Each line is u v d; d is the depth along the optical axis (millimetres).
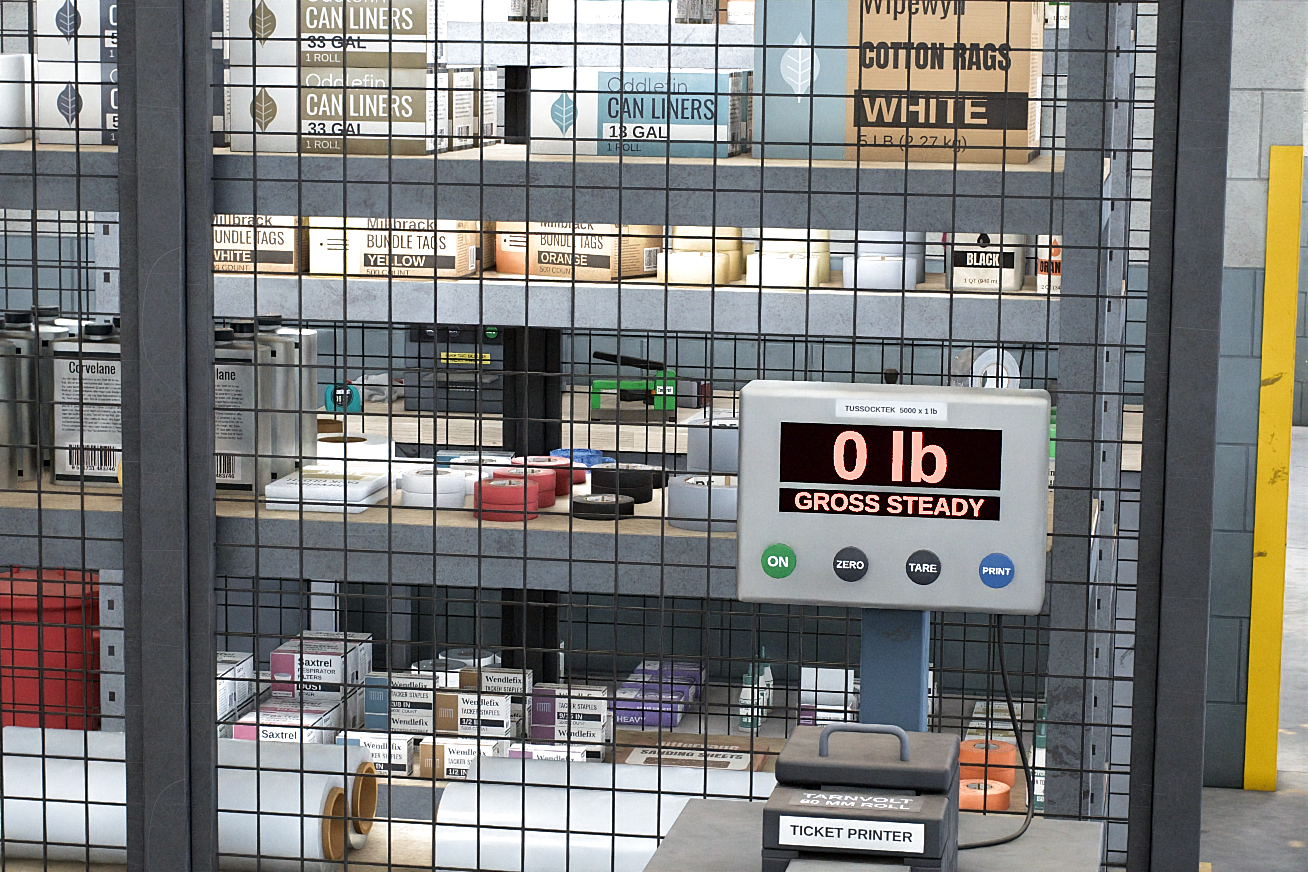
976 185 3068
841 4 3227
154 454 3197
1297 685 7999
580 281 3116
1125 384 6807
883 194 3048
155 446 3196
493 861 3341
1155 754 3051
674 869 2620
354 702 4983
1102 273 3434
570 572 3158
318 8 3228
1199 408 2994
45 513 3298
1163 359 3007
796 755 2527
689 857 2659
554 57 4465
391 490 3183
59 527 3298
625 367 7008
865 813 2440
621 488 3376
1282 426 6753
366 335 7109
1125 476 6117
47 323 3641
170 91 3139
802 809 2449
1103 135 2998
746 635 7044
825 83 3242
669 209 3128
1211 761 6890
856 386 2688
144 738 3244
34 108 3195
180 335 3174
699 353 6972
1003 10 3196
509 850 3336
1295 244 6693
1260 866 6245
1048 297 3029
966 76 3213
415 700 4863
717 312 4474
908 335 4428
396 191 3178
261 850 3407
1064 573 3107
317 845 3392
